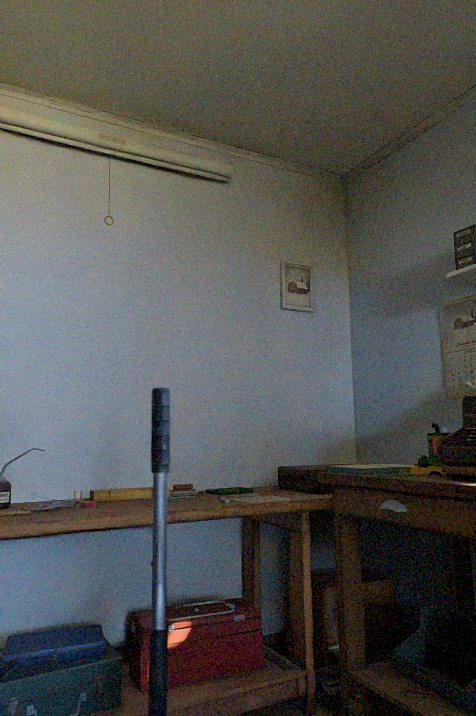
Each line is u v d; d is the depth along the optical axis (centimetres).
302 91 235.5
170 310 252.5
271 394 272.0
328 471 202.6
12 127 224.8
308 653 203.6
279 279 283.8
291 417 275.7
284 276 282.9
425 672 176.2
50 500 217.3
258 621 206.1
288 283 284.2
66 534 218.4
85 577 219.6
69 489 221.1
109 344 236.9
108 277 240.8
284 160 291.8
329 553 275.3
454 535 153.5
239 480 257.3
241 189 280.2
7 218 224.2
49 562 214.1
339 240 306.7
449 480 160.2
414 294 261.2
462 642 201.8
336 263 303.4
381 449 274.9
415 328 259.4
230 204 275.8
